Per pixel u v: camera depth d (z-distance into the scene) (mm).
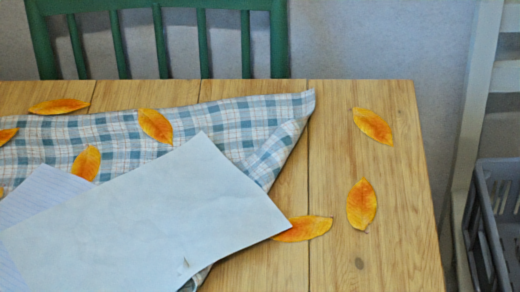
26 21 1295
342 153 1050
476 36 1189
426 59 1333
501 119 1424
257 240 922
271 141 1040
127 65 1356
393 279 904
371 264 920
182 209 974
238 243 915
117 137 1080
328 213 976
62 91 1154
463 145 1319
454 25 1282
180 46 1326
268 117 1102
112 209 985
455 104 1401
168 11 1276
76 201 993
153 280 901
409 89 1139
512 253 1266
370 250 934
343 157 1045
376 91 1138
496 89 1256
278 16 1176
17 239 949
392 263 920
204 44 1223
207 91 1146
